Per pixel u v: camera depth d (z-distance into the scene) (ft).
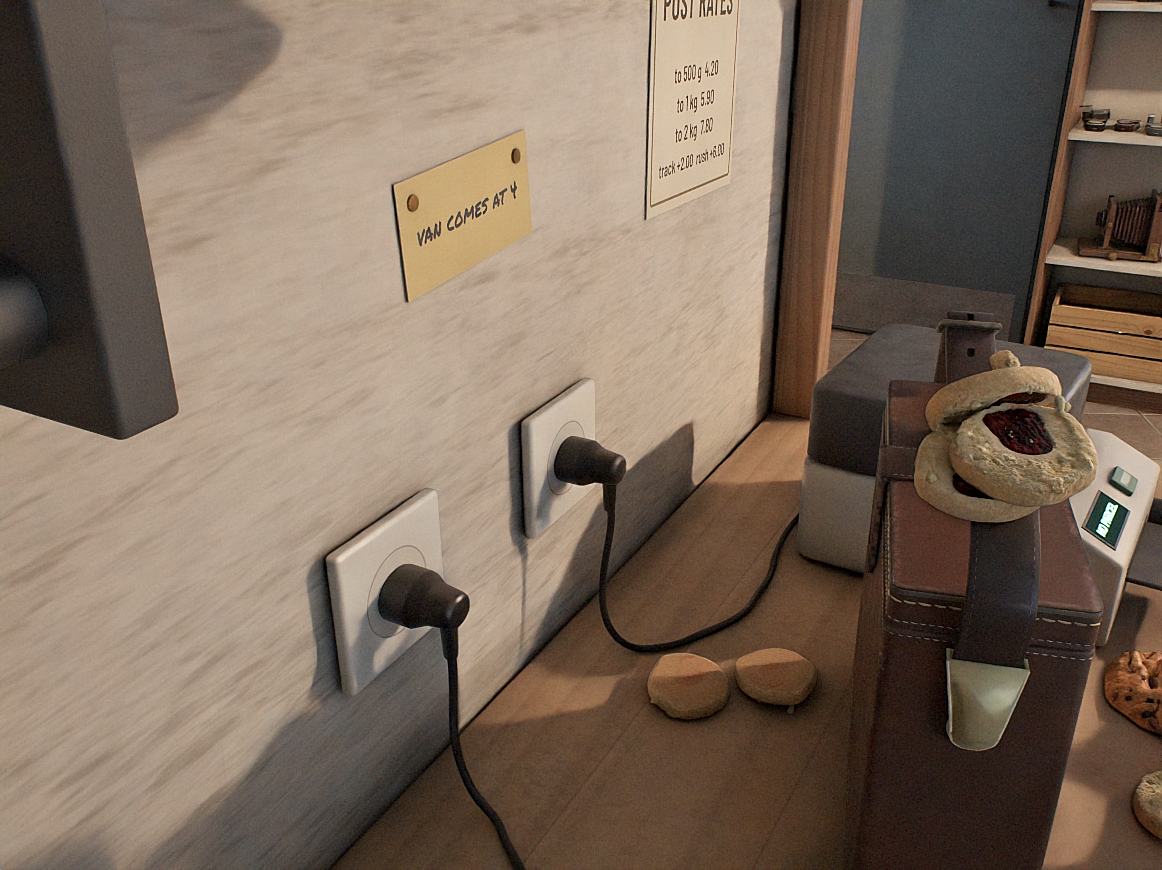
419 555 1.900
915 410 1.960
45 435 1.239
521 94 1.960
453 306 1.907
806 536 2.748
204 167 1.362
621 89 2.292
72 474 1.282
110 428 0.691
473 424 2.045
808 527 2.734
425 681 2.081
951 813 1.566
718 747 2.166
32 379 0.713
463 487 2.059
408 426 1.861
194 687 1.534
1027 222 11.375
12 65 0.603
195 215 1.365
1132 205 10.214
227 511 1.520
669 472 2.991
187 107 1.320
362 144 1.612
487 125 1.886
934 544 1.536
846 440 2.583
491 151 1.903
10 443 1.203
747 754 2.147
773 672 2.308
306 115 1.499
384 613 1.816
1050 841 1.934
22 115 0.615
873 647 1.652
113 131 0.640
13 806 1.304
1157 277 10.884
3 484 1.205
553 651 2.460
